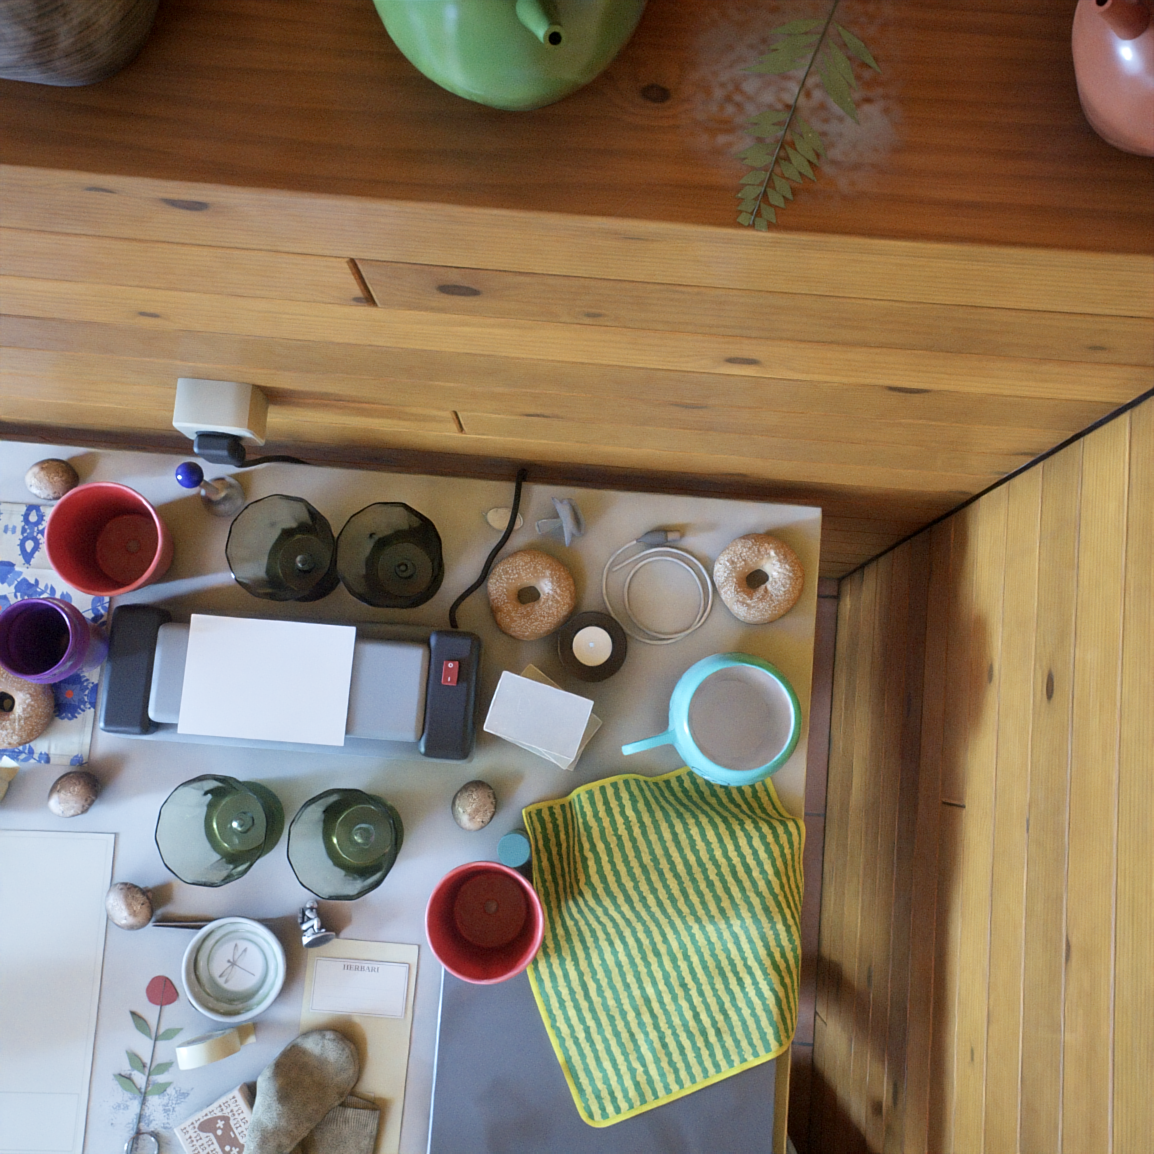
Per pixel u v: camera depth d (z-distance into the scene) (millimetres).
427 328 941
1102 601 1014
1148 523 942
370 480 1385
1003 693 1234
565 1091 1294
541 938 1237
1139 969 903
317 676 1289
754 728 1343
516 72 594
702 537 1376
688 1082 1292
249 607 1370
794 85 683
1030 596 1180
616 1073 1293
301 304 911
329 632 1294
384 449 1382
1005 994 1169
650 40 687
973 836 1292
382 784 1348
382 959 1327
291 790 1348
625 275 799
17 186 745
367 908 1334
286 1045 1319
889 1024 1570
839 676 2043
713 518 1379
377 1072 1315
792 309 836
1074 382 945
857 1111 1704
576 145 681
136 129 682
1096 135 680
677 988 1302
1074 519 1087
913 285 778
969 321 833
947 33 687
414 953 1328
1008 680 1222
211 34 688
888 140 680
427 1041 1319
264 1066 1317
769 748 1305
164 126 682
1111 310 795
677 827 1296
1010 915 1170
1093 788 1003
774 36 687
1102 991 962
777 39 687
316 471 1386
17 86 685
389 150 681
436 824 1343
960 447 1164
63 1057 1318
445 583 1372
